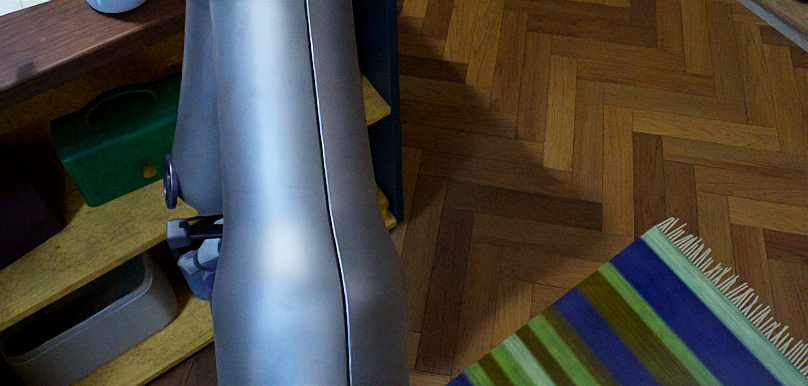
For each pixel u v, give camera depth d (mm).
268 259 353
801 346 1413
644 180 1653
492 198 1616
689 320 1439
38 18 729
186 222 615
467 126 1743
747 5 2015
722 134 1740
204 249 727
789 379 1369
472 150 1698
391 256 383
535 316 1444
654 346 1405
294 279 347
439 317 1440
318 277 349
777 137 1737
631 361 1385
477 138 1720
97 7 725
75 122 986
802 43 1917
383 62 1110
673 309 1453
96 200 1036
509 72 1855
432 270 1504
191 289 1325
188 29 517
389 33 1043
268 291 346
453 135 1725
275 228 359
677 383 1361
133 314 1229
